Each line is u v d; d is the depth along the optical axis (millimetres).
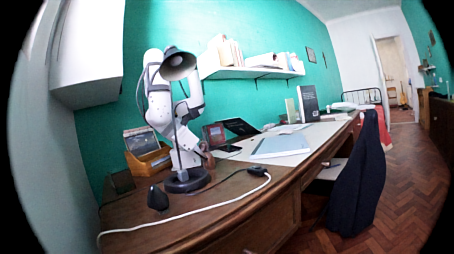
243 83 1427
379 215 806
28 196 93
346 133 928
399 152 1548
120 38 437
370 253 542
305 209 1273
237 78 1386
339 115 1242
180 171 511
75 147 565
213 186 454
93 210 537
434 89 1353
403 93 4342
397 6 1822
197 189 454
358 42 3135
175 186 437
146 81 516
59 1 197
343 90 3808
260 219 380
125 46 820
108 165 749
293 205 476
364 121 683
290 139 764
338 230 794
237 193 393
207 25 1213
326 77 2903
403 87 4431
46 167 216
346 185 739
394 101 4926
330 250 735
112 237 230
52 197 199
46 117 264
